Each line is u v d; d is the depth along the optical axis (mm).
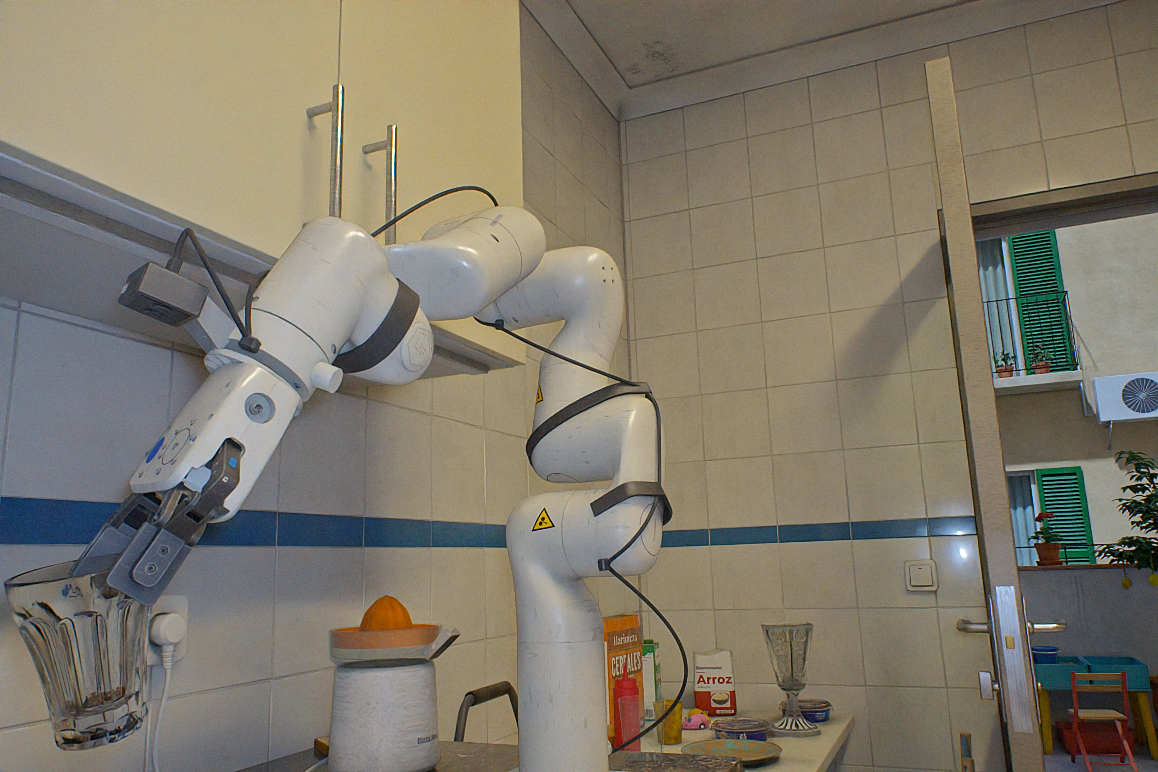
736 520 2543
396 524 1531
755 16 2508
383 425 1529
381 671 1069
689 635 2538
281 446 1290
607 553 883
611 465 926
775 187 2676
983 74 2487
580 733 879
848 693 2341
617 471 904
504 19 1383
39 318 963
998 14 2485
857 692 2332
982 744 2196
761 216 2677
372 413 1503
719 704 2304
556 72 2473
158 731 1008
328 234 646
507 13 1396
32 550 927
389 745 1049
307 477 1333
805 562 2445
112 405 1035
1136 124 2307
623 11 2464
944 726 2237
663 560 2608
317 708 1298
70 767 939
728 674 2319
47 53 638
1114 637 5309
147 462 585
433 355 1184
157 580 514
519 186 1366
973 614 2256
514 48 1406
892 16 2530
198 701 1102
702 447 2622
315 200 901
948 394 2374
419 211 1086
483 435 1853
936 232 2462
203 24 784
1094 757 4849
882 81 2601
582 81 2663
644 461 915
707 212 2751
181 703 1078
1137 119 2308
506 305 1033
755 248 2669
